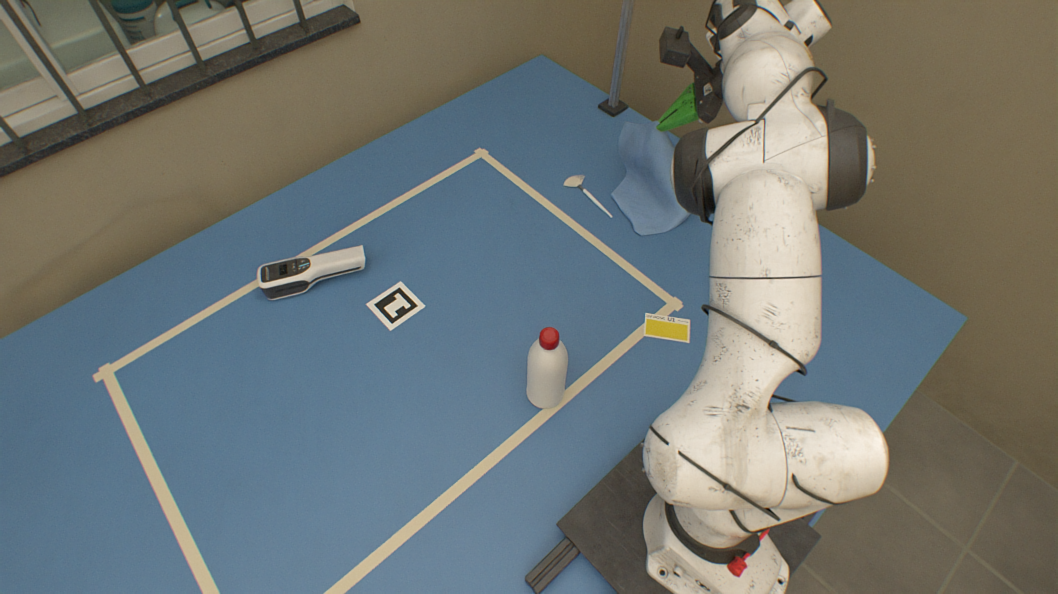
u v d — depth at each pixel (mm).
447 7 1470
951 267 1634
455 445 997
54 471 966
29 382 1068
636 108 2259
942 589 1584
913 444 1840
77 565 877
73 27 1229
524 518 924
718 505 568
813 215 557
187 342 1122
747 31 738
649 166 1271
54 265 1185
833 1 1486
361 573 874
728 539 694
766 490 558
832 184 595
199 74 1157
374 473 968
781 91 631
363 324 1147
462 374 1080
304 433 1010
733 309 565
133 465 974
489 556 890
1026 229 1426
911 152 1546
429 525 917
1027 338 1572
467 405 1042
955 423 1882
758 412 552
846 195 601
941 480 1768
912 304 1173
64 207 1129
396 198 1359
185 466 974
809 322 550
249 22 1171
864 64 1514
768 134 618
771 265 543
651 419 1025
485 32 1611
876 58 1483
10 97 1023
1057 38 1177
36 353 1106
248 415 1030
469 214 1327
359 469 972
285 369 1086
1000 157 1385
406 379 1074
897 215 1676
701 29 1838
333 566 880
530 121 1530
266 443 999
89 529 910
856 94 1575
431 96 1622
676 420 584
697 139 655
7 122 1030
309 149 1451
